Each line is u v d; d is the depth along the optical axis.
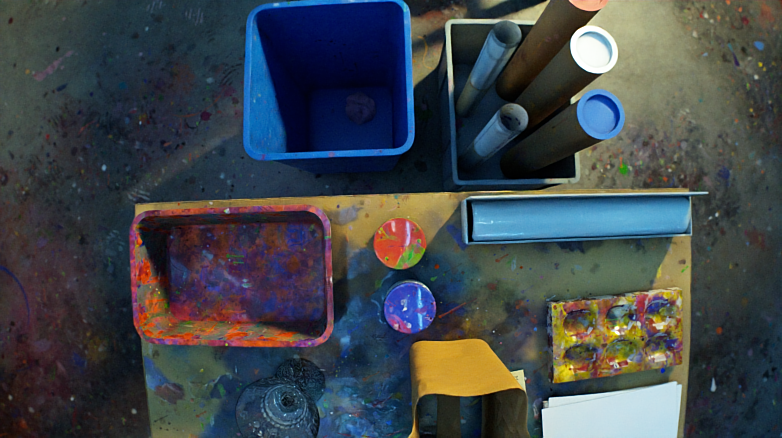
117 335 1.377
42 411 1.372
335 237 0.642
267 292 0.639
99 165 1.387
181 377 0.639
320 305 0.638
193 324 0.624
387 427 0.637
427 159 1.386
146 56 1.394
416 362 0.533
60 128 1.390
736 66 1.392
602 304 0.622
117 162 1.387
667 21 1.395
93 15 1.397
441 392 0.423
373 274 0.641
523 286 0.641
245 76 0.888
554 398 0.629
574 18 0.803
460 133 1.382
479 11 1.395
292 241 0.640
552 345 0.624
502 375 0.461
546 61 1.034
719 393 1.371
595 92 0.759
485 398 0.632
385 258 0.590
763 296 1.377
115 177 1.386
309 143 1.381
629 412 0.626
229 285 0.639
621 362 0.629
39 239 1.383
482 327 0.640
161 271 0.624
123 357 1.376
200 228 0.640
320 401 0.638
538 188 1.301
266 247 0.640
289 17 0.935
